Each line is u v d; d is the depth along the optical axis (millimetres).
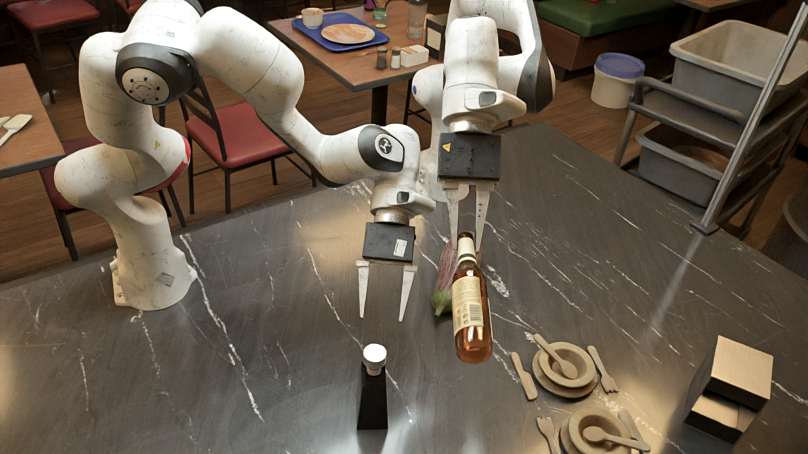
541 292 1434
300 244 1527
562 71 4105
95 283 1377
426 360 1252
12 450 1040
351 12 2838
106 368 1191
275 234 1553
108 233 2605
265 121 1046
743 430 1101
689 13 3823
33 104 1963
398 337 1298
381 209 1132
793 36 1328
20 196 2782
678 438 1133
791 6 3821
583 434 1113
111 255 1460
